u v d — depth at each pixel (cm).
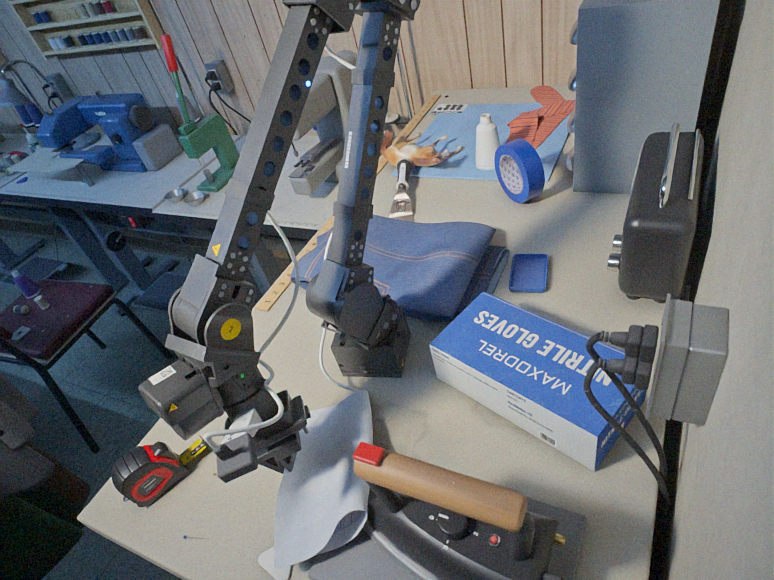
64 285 206.7
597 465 60.3
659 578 63.0
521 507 42.3
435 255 89.2
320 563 58.6
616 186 97.6
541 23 132.5
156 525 68.1
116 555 166.0
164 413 51.9
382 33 58.4
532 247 92.5
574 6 126.8
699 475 44.4
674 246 68.0
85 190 193.9
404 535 53.2
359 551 58.6
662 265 70.7
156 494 70.3
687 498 49.6
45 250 334.8
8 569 104.7
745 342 34.0
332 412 74.4
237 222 52.2
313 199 151.4
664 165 70.1
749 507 26.2
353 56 145.9
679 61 79.5
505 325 70.1
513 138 121.4
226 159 172.8
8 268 322.3
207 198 167.0
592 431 56.2
